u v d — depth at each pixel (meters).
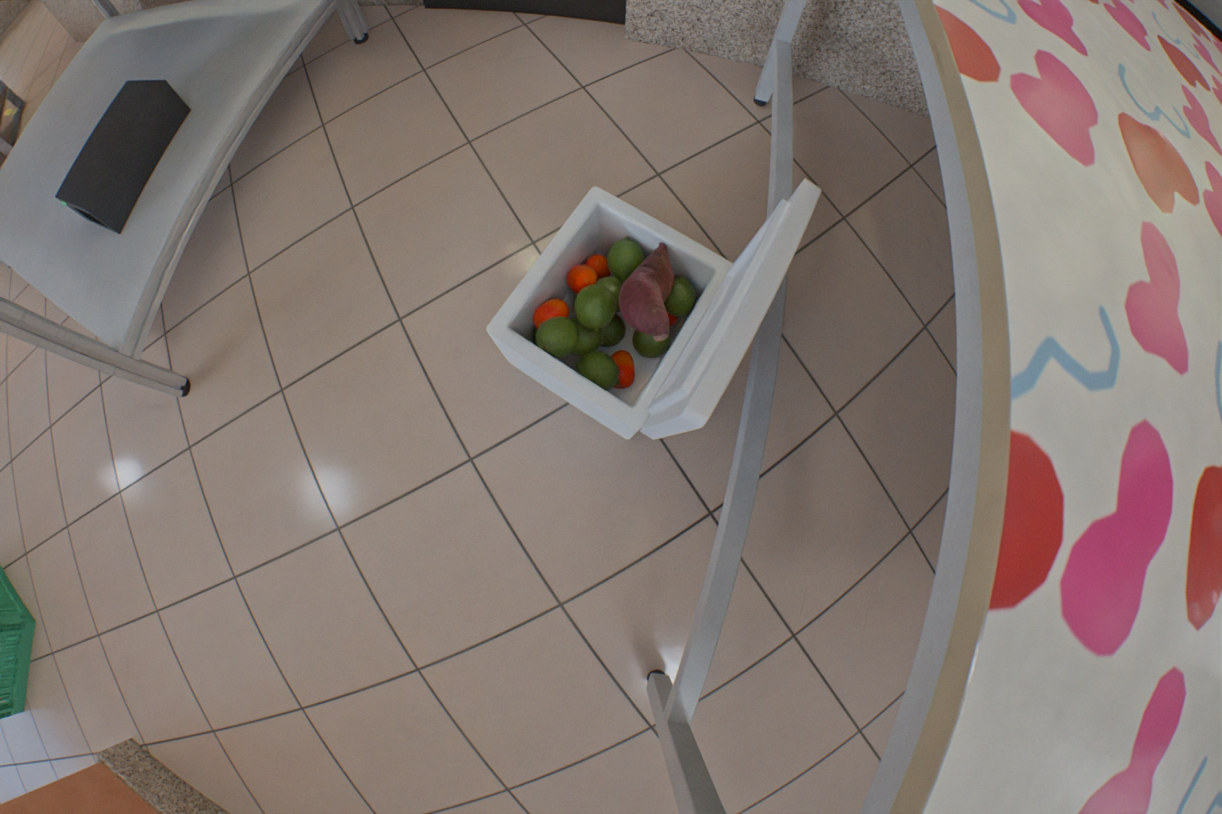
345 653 0.658
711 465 0.800
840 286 0.922
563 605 0.709
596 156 1.057
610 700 0.631
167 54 1.006
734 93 1.127
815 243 0.962
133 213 0.780
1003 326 0.169
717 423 0.829
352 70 1.212
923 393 0.823
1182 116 0.234
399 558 0.741
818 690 0.606
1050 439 0.143
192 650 0.621
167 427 0.825
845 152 1.055
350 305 0.936
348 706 0.610
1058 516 0.128
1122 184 0.197
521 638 0.684
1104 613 0.103
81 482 0.751
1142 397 0.142
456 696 0.633
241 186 1.073
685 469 0.799
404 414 0.849
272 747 0.547
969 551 0.145
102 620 0.610
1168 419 0.134
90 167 0.699
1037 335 0.162
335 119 1.139
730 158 1.049
